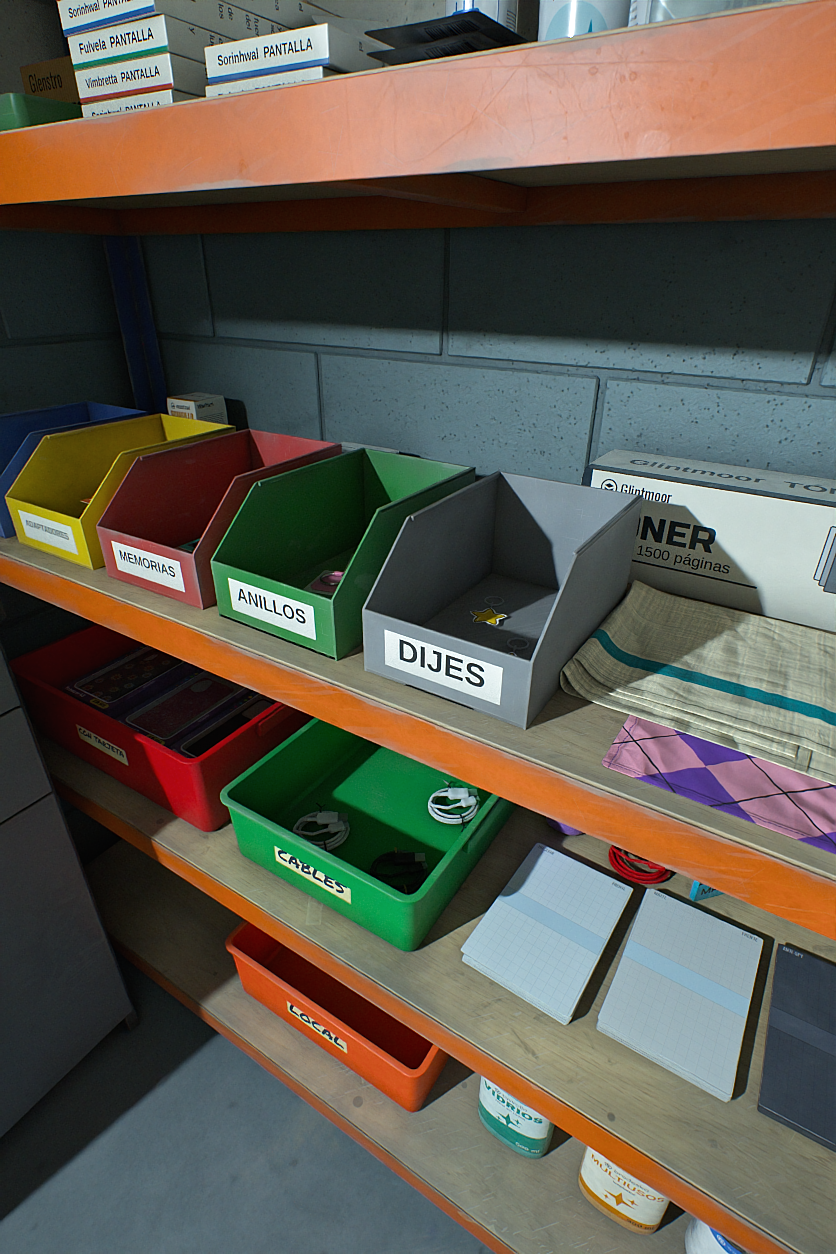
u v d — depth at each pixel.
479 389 0.779
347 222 0.771
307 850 0.690
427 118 0.294
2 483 0.737
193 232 0.900
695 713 0.460
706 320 0.625
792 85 0.226
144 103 0.428
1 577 0.745
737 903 0.750
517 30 0.610
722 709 0.464
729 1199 0.511
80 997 0.926
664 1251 0.756
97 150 0.406
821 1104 0.561
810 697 0.478
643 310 0.650
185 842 0.824
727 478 0.606
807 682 0.495
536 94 0.268
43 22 0.853
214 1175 0.898
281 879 0.775
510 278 0.707
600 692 0.486
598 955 0.675
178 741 0.917
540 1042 0.614
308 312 0.864
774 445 0.637
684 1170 0.528
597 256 0.652
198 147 0.365
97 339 1.026
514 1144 0.829
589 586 0.489
